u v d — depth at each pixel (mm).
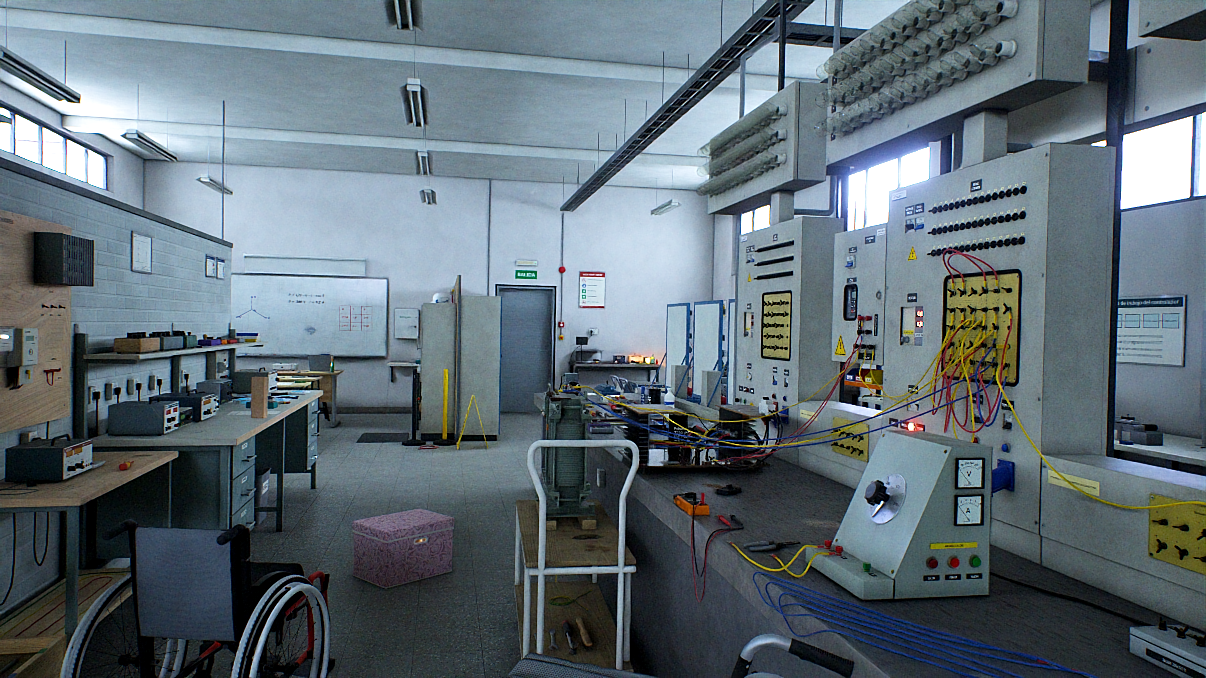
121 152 11368
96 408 4199
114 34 6460
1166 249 5220
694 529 2595
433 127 9813
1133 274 5463
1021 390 2252
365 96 8526
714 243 13942
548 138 10263
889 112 2835
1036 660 1542
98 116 9663
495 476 7805
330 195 12718
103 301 4381
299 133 10139
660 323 13813
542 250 13390
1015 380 2273
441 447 9547
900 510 1953
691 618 2844
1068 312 2183
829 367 3689
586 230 13529
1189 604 1752
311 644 3105
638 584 3613
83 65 7708
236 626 2623
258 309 12523
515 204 13288
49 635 2885
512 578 4695
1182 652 1483
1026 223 2244
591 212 13539
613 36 6606
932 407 2658
